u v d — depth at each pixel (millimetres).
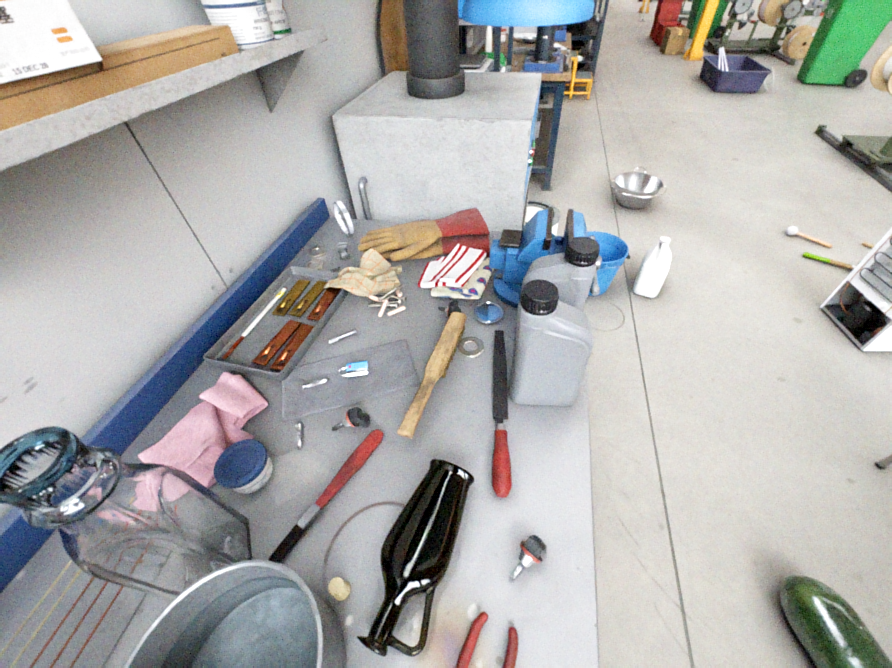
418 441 593
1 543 460
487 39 2878
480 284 819
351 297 845
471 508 519
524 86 1193
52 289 510
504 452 550
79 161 522
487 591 452
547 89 3353
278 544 495
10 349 475
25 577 477
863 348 1748
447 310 770
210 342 733
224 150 757
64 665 414
